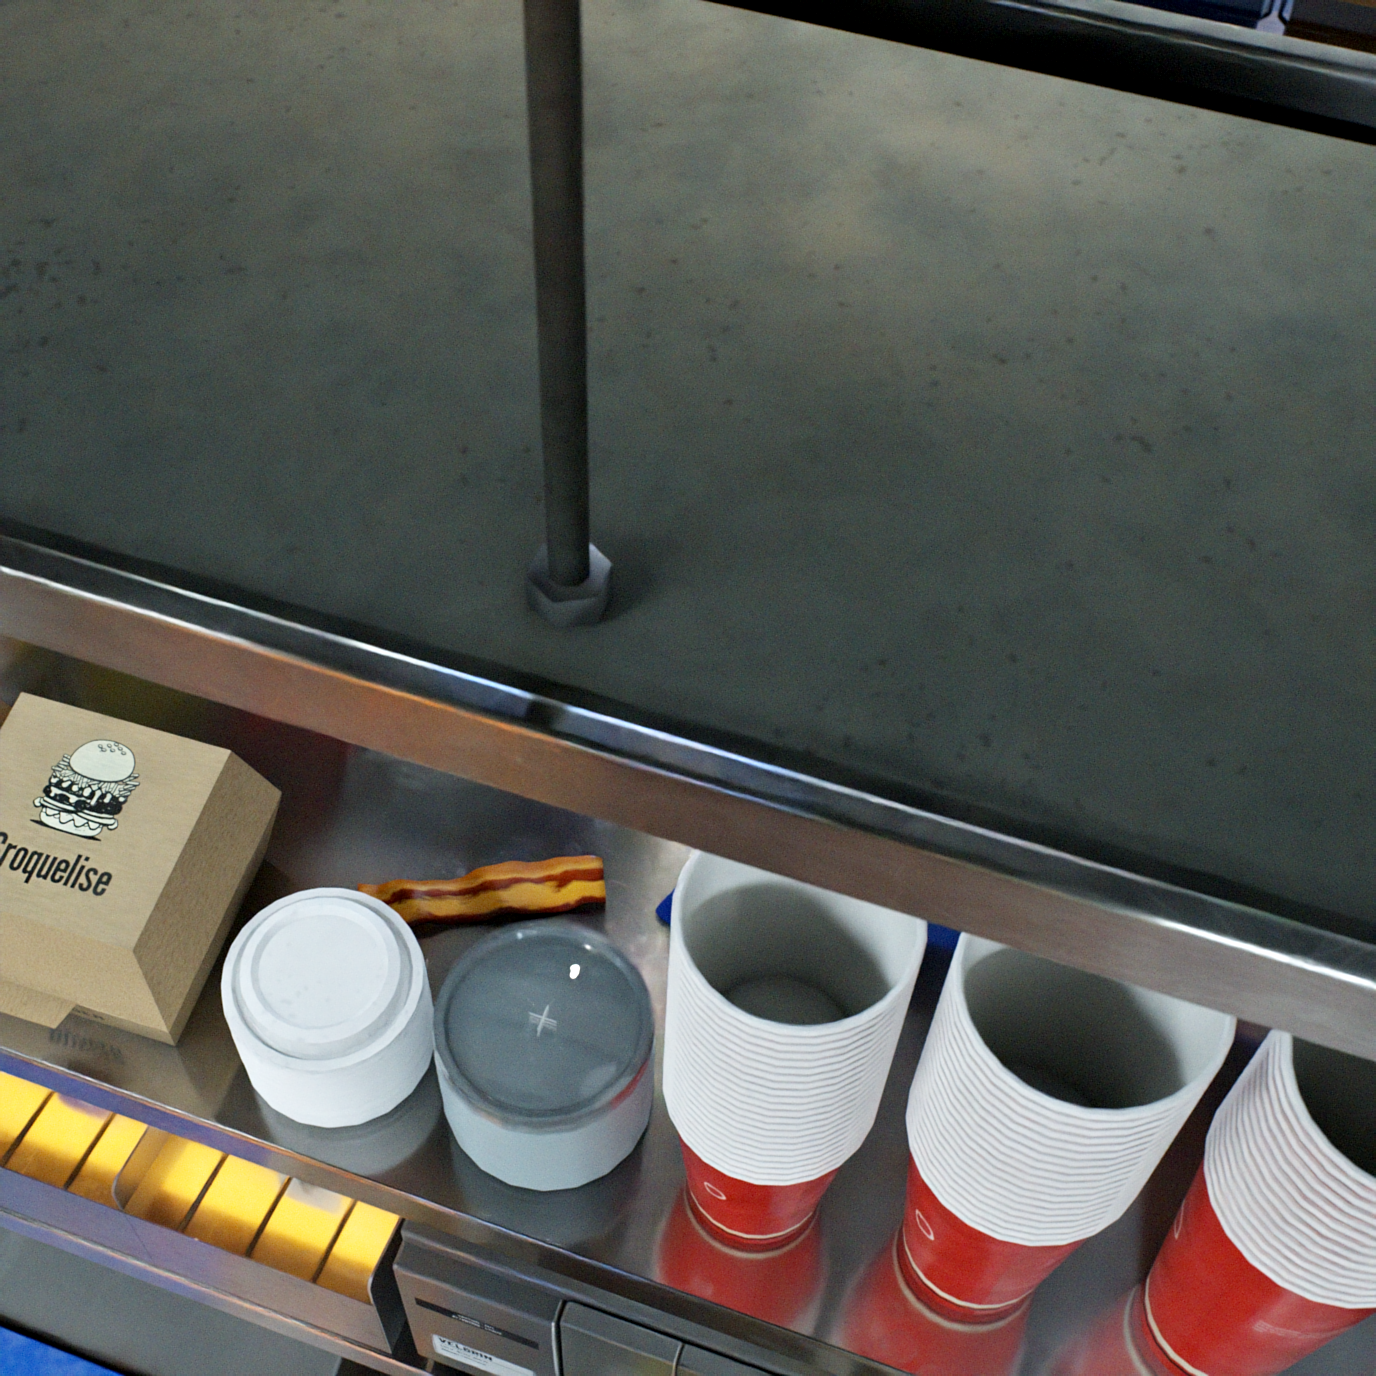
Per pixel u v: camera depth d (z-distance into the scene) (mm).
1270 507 547
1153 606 530
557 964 848
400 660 516
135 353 589
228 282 603
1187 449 559
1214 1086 884
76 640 552
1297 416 564
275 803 918
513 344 587
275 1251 1080
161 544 551
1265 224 604
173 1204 1097
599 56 653
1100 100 635
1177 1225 757
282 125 640
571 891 939
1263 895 484
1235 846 491
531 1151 828
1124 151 623
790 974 759
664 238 608
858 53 650
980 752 508
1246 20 3115
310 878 953
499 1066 824
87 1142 1123
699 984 647
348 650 518
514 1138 821
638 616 533
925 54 649
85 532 554
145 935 834
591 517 552
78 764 876
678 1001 684
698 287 597
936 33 668
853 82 643
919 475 556
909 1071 892
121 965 836
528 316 593
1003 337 583
